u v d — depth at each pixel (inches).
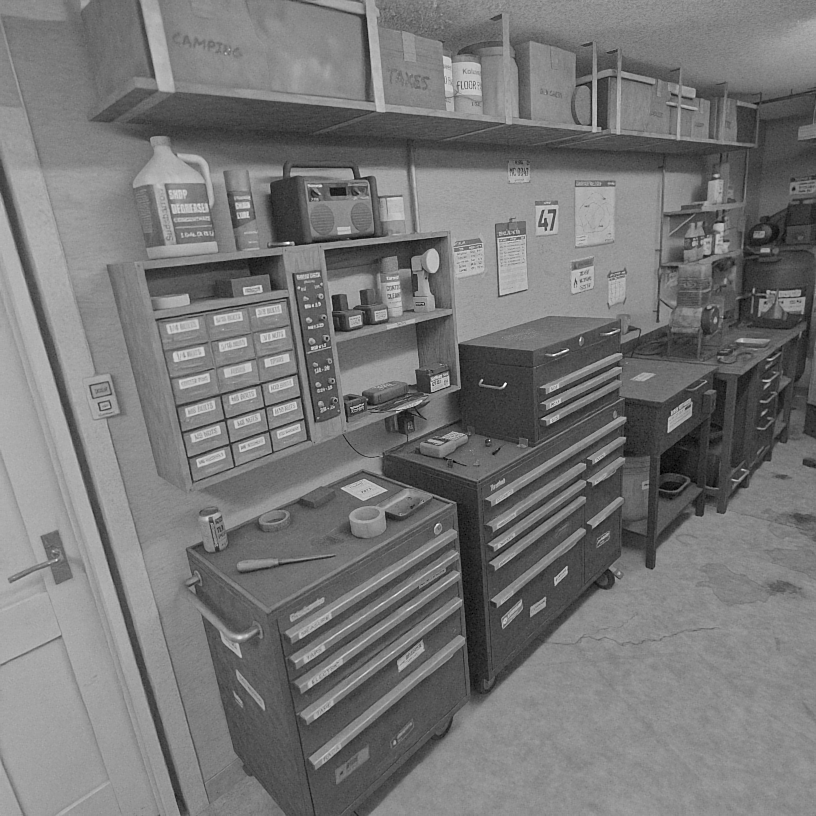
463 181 88.59
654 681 85.11
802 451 156.44
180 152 58.28
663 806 67.21
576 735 77.51
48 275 51.61
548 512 82.66
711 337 145.13
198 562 61.89
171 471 57.96
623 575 103.90
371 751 64.53
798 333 152.91
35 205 50.13
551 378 80.25
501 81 72.81
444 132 74.20
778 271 175.67
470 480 71.60
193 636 67.77
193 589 66.83
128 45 43.75
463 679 75.52
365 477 78.86
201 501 65.83
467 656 75.35
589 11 70.36
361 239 66.62
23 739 59.87
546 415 80.86
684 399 109.25
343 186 64.98
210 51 45.71
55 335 52.79
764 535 119.22
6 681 57.91
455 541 69.61
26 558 57.48
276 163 65.96
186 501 64.54
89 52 51.43
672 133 108.55
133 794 68.98
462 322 93.58
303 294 61.80
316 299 63.08
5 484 55.23
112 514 58.78
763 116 176.21
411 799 70.97
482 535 73.49
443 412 93.68
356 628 59.77
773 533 119.61
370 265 78.10
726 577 107.07
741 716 77.93
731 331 146.65
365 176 75.20
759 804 66.38
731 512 129.27
